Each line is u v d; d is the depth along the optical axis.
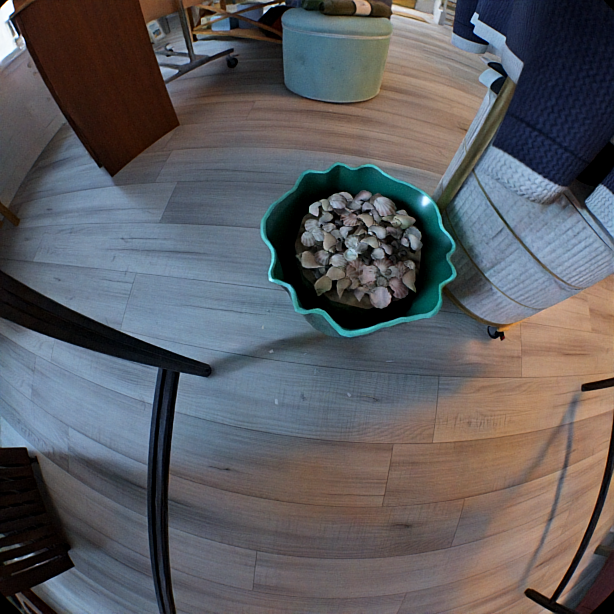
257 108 0.992
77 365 0.638
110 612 0.275
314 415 0.626
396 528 0.520
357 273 0.436
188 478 0.561
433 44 1.526
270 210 0.437
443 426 0.612
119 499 0.514
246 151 0.893
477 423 0.610
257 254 0.757
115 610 0.292
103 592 0.329
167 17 1.475
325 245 0.438
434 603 0.391
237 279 0.733
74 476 0.516
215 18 1.162
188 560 0.466
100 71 0.484
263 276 0.736
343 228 0.451
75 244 0.776
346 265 0.442
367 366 0.665
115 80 0.564
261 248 0.763
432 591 0.417
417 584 0.437
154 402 0.424
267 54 1.230
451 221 0.523
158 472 0.381
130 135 0.809
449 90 1.151
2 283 0.109
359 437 0.609
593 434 0.549
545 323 0.702
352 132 0.937
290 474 0.577
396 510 0.540
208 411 0.622
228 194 0.826
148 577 0.416
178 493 0.543
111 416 0.599
